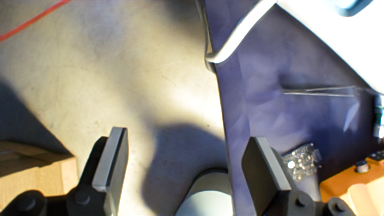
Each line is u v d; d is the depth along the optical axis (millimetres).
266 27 235
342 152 214
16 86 1265
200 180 862
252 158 99
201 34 1001
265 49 235
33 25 1246
